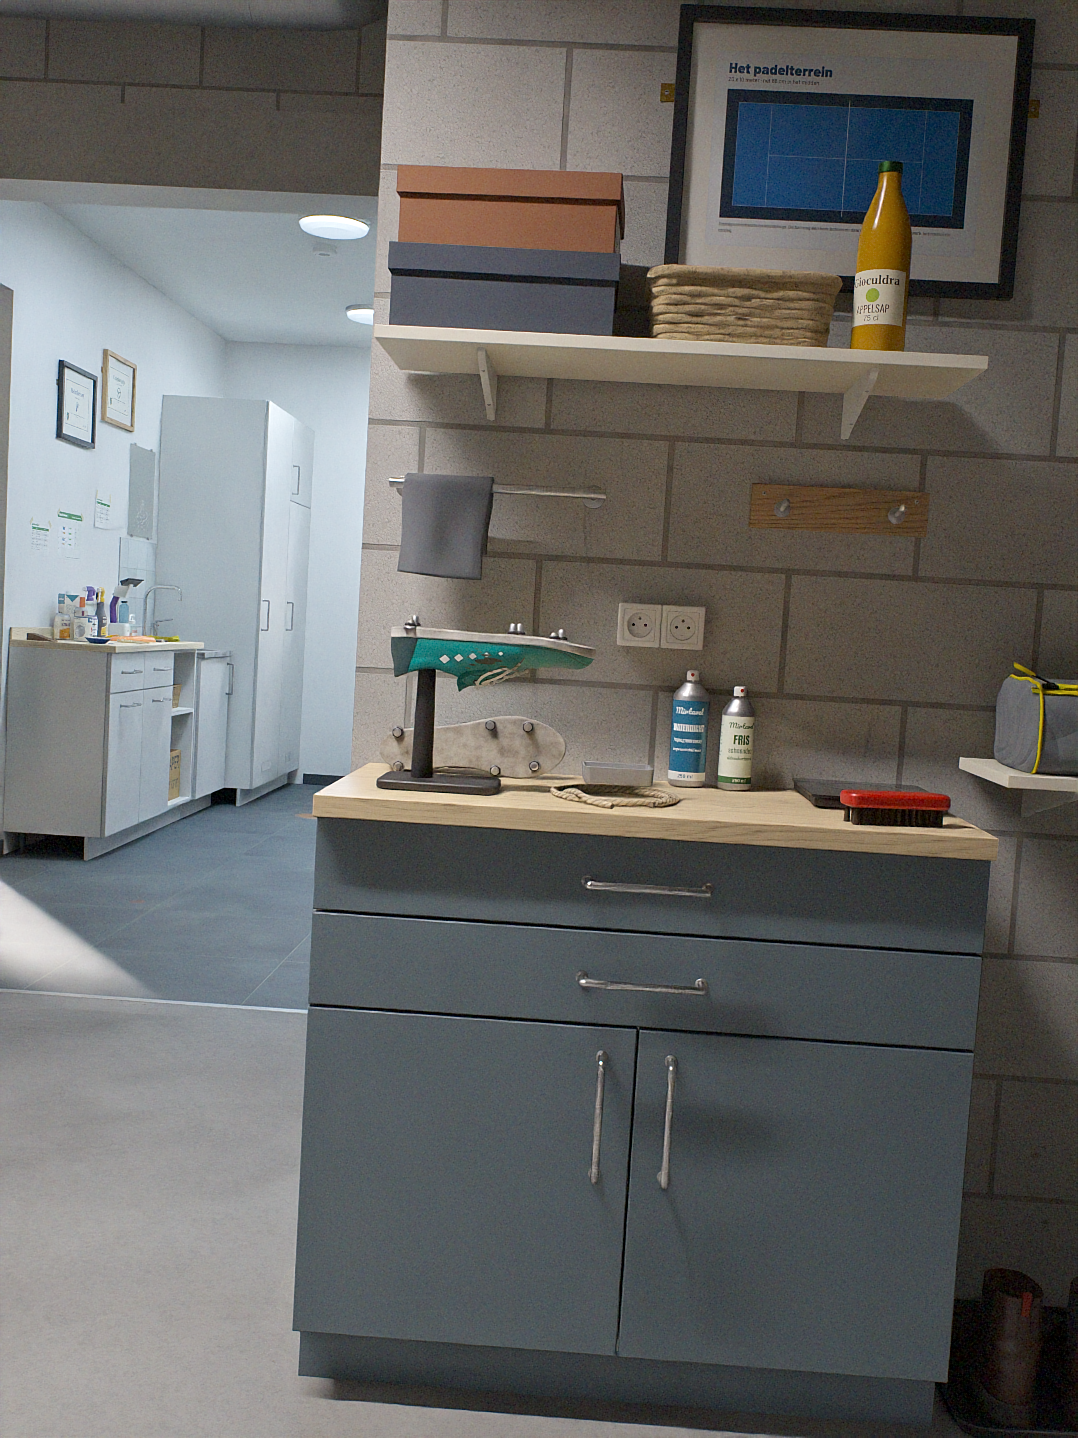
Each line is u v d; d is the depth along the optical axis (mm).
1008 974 2326
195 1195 2654
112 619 6971
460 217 2038
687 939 1910
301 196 3684
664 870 1905
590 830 1885
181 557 7758
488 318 2040
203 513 7735
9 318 5756
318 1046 1943
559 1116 1935
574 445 2295
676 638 2260
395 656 2024
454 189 2031
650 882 1907
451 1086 1939
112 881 5554
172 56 3642
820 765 2314
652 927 1911
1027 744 2043
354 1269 1963
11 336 5761
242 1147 2903
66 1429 1885
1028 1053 2333
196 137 3650
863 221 2039
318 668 8976
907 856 1889
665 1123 1891
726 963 1910
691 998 1916
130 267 7053
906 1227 1925
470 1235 1952
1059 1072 2333
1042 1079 2336
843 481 2280
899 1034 1907
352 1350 2044
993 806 2307
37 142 3669
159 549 7760
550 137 2262
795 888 1899
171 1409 1946
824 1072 1915
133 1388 1992
